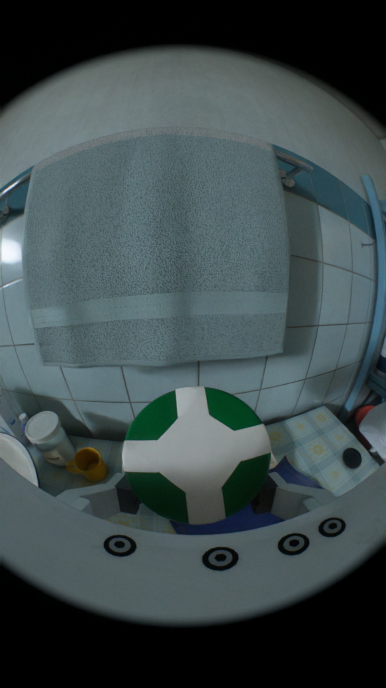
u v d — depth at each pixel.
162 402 0.073
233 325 0.201
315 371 0.356
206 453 0.056
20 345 0.274
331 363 0.355
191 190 0.145
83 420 0.350
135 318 0.188
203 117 0.137
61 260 0.153
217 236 0.165
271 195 0.145
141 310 0.184
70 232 0.145
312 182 0.194
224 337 0.206
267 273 0.178
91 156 0.109
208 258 0.174
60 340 0.187
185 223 0.158
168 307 0.183
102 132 0.136
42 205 0.126
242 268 0.178
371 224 0.214
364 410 0.448
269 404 0.372
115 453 0.313
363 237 0.235
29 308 0.171
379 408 0.096
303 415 0.372
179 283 0.178
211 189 0.144
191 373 0.321
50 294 0.168
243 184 0.140
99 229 0.151
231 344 0.210
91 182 0.127
